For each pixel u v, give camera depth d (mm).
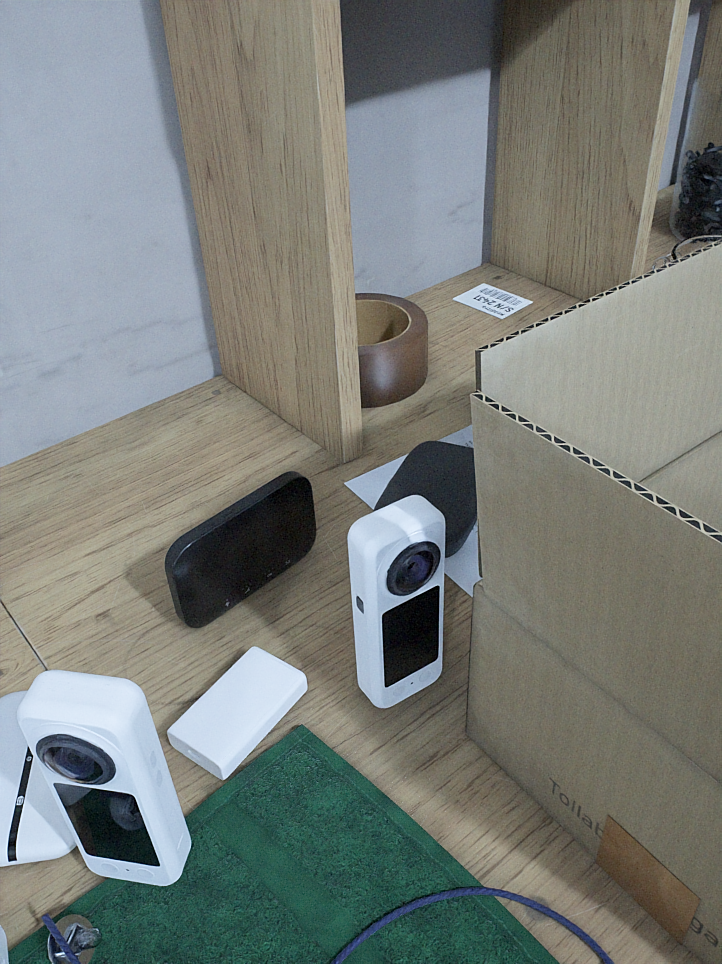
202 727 438
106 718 309
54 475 642
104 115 593
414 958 356
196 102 584
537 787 405
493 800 416
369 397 689
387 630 421
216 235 643
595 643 316
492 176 868
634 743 327
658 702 302
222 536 488
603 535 277
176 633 511
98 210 622
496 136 845
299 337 610
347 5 673
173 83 597
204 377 753
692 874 331
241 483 624
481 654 396
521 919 371
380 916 370
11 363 633
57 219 606
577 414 365
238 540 499
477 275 883
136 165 624
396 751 440
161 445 667
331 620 514
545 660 354
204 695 455
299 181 527
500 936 361
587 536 284
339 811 410
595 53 704
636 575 273
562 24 717
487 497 325
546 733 378
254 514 501
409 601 418
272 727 451
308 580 542
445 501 566
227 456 651
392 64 727
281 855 394
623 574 279
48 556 571
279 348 641
